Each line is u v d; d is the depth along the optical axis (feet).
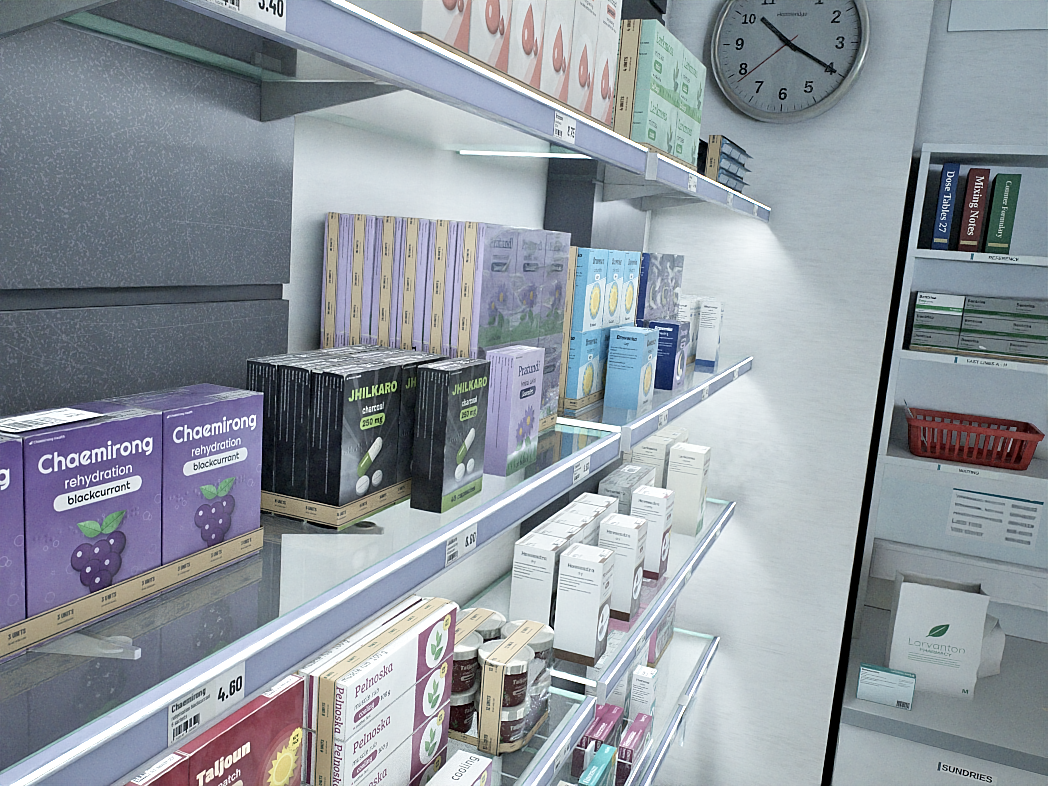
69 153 1.606
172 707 1.235
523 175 4.141
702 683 6.573
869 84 5.641
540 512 4.637
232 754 1.759
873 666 6.313
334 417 1.900
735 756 6.542
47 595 1.328
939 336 6.907
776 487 6.183
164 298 1.886
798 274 5.952
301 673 2.189
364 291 2.607
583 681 3.529
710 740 6.603
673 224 6.239
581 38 2.584
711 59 5.867
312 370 1.910
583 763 4.537
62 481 1.325
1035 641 7.581
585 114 2.691
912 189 7.591
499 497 2.284
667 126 3.586
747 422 6.207
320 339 2.693
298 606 1.541
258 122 2.053
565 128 2.313
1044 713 6.332
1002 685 6.720
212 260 1.976
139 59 1.721
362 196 2.946
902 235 7.665
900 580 6.651
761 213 5.617
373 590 1.711
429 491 2.117
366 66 1.460
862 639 7.364
